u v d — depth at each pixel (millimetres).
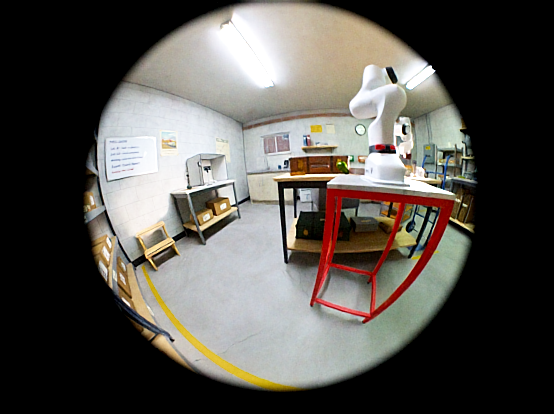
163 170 1056
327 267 725
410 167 896
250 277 807
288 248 911
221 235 1492
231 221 1969
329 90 1454
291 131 2621
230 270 871
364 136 2102
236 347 232
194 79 789
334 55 634
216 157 1856
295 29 341
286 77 1185
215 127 1957
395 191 194
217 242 1314
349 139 2255
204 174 1800
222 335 288
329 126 2311
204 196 1866
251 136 2955
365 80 240
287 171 2379
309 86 1406
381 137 261
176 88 776
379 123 248
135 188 665
